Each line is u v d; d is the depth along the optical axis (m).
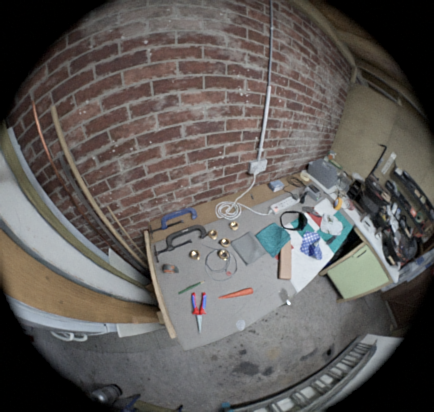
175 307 0.501
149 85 0.352
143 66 0.283
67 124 0.256
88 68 0.164
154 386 0.430
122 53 0.199
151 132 0.499
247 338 0.941
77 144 0.340
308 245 0.702
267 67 0.437
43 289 0.108
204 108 0.525
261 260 0.668
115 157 0.485
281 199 0.984
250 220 0.853
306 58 0.399
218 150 0.720
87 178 0.459
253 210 0.910
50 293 0.128
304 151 1.064
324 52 0.341
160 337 0.916
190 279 0.604
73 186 0.417
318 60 0.405
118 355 0.614
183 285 0.580
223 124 0.619
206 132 0.616
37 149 0.196
